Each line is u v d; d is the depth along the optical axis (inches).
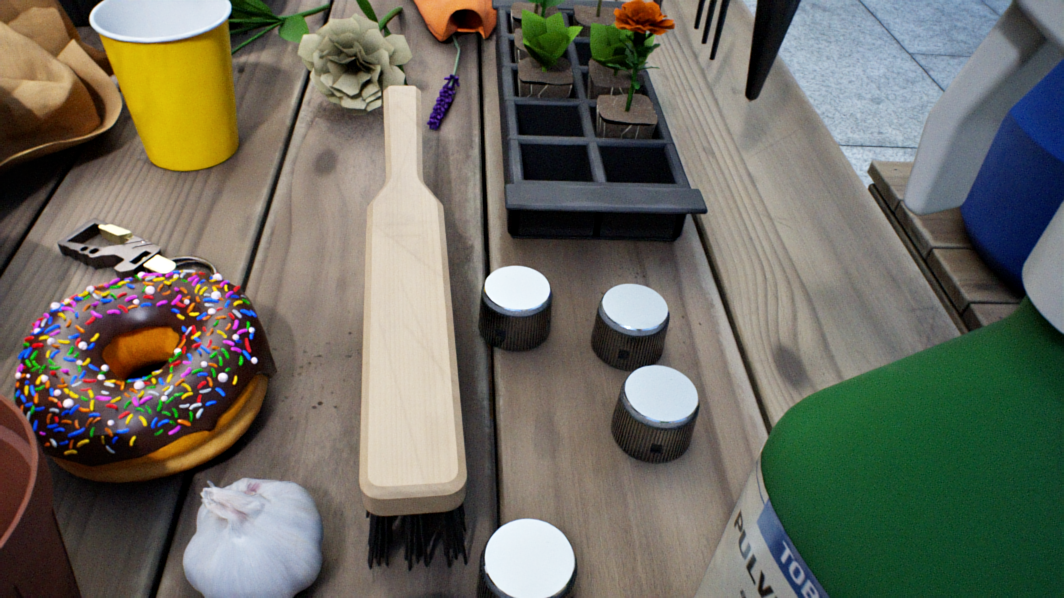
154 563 12.02
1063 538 5.37
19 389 12.44
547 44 19.98
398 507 10.42
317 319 16.10
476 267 17.63
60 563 10.08
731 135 22.70
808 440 7.27
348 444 13.88
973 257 40.95
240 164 19.98
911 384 6.29
